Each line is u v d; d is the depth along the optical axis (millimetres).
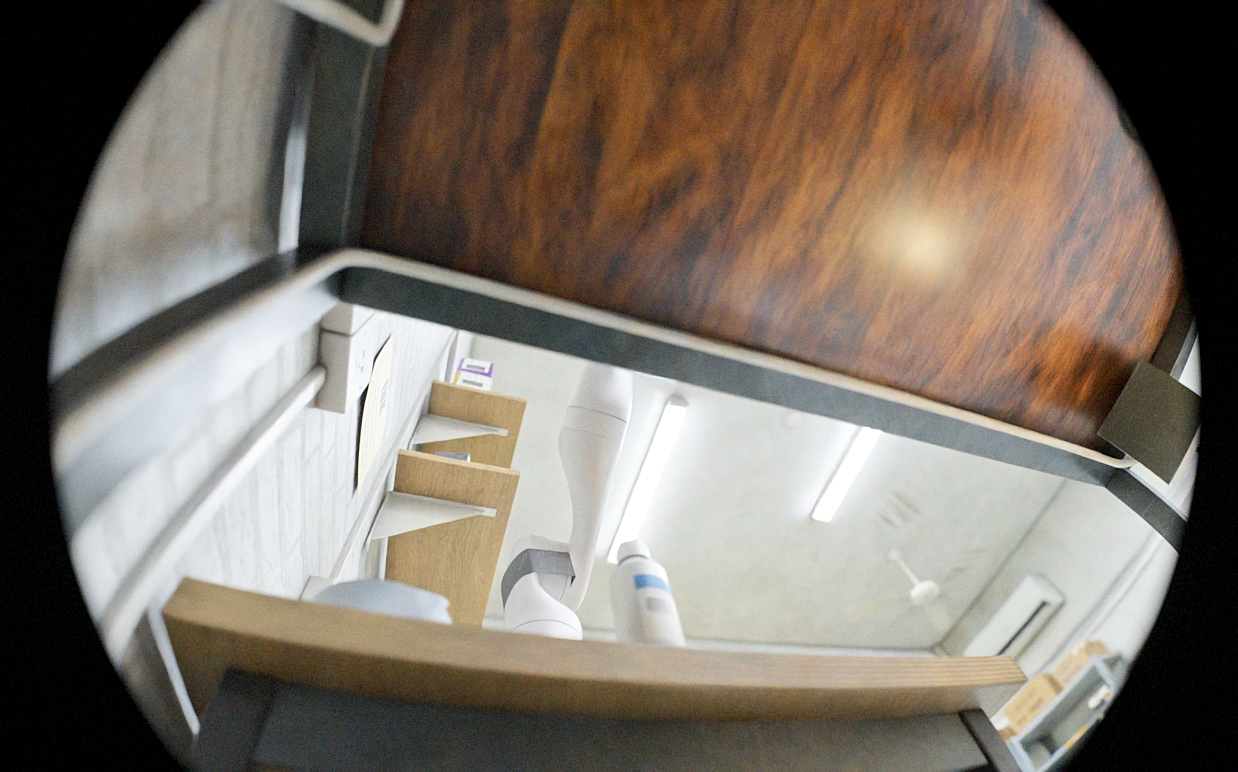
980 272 402
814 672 338
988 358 443
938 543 3716
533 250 349
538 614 552
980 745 354
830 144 341
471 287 299
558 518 3099
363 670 261
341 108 266
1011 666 396
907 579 3859
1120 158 367
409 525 916
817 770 309
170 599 236
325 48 251
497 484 995
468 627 291
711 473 3096
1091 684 2890
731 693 313
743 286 381
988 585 4082
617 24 293
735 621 3776
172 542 242
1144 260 418
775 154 340
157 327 167
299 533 490
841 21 305
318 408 470
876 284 395
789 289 387
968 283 405
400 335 797
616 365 362
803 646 4038
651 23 295
